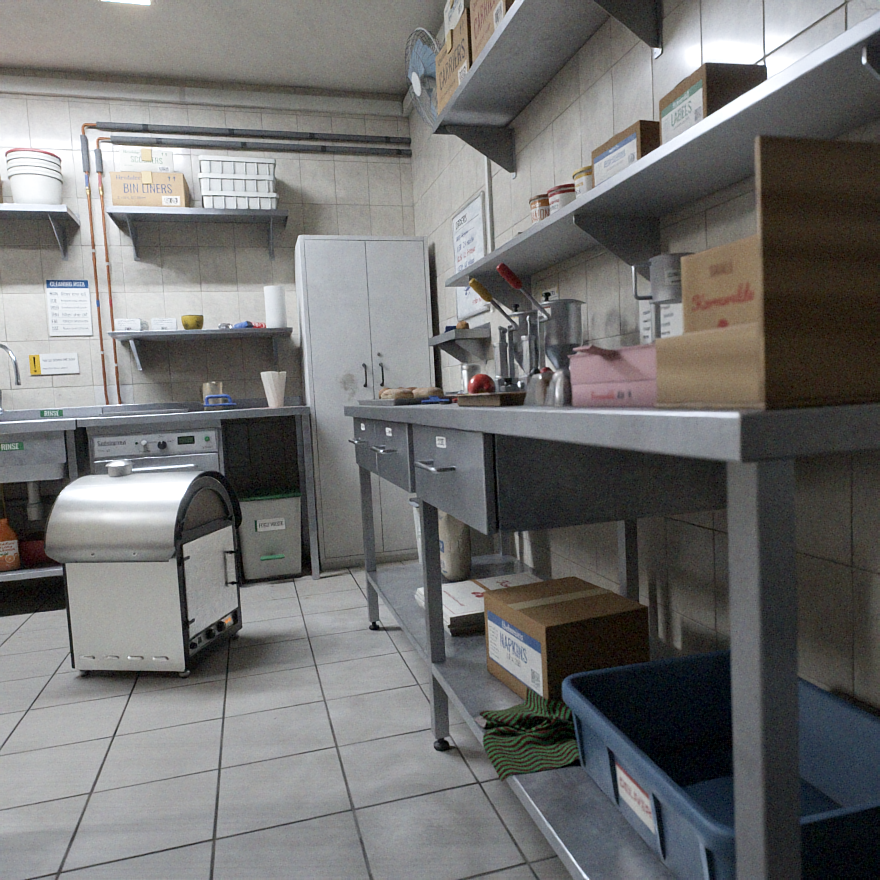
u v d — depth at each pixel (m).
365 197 4.168
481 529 1.243
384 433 2.072
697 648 1.775
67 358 3.765
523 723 1.389
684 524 1.792
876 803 0.844
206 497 2.705
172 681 2.351
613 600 1.565
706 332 0.620
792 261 0.555
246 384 4.037
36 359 3.724
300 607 3.123
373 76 3.937
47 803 1.652
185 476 2.454
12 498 3.734
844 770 1.096
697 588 1.757
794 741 0.606
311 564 3.591
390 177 4.204
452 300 3.610
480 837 1.442
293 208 4.057
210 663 2.496
